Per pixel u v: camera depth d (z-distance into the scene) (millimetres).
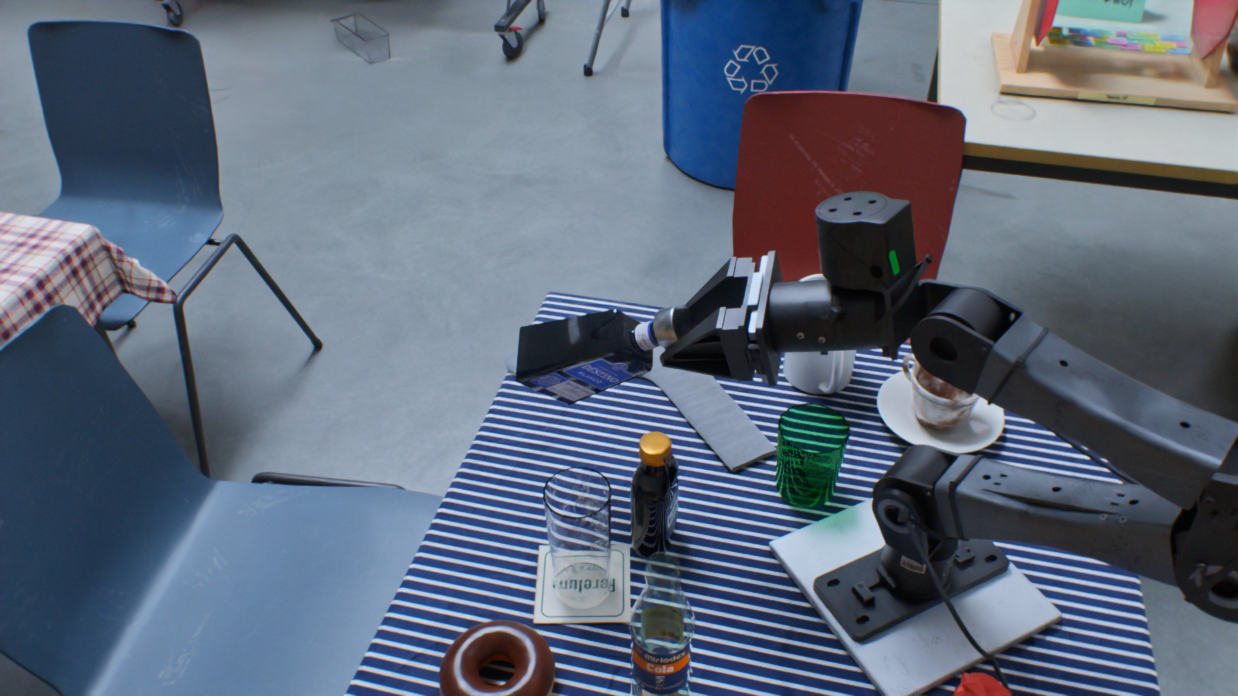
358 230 2808
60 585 1223
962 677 881
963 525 848
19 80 3578
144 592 1329
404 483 2076
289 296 2575
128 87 1993
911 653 907
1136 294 2552
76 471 1268
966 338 748
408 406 2255
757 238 1798
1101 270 2633
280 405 2261
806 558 991
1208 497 661
